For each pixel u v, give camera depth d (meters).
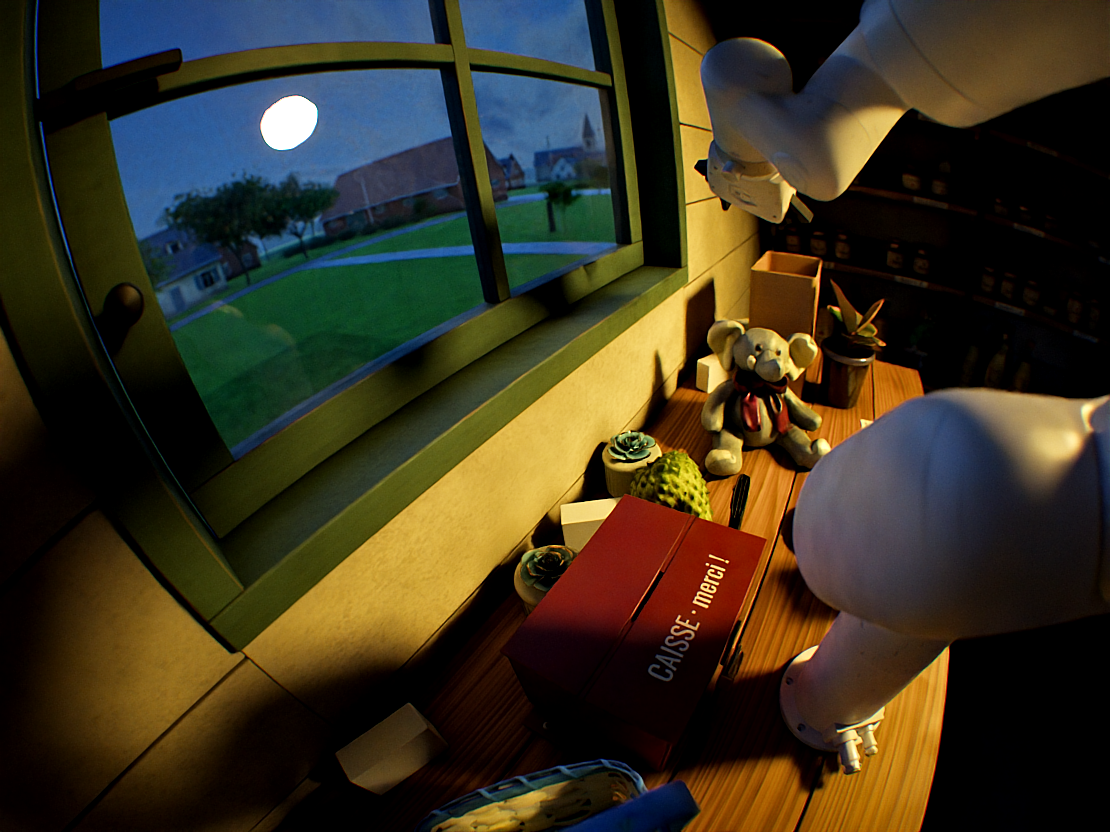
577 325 0.556
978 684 0.843
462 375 0.477
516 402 0.454
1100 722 0.427
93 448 0.150
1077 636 0.732
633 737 0.302
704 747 0.342
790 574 0.488
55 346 0.121
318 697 0.328
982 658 0.906
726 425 0.693
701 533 0.417
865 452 0.152
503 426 0.446
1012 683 0.775
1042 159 0.610
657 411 0.847
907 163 1.083
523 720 0.394
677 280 0.750
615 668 0.316
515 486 0.511
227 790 0.243
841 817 0.243
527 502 0.541
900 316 1.446
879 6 0.084
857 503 0.151
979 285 0.982
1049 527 0.068
